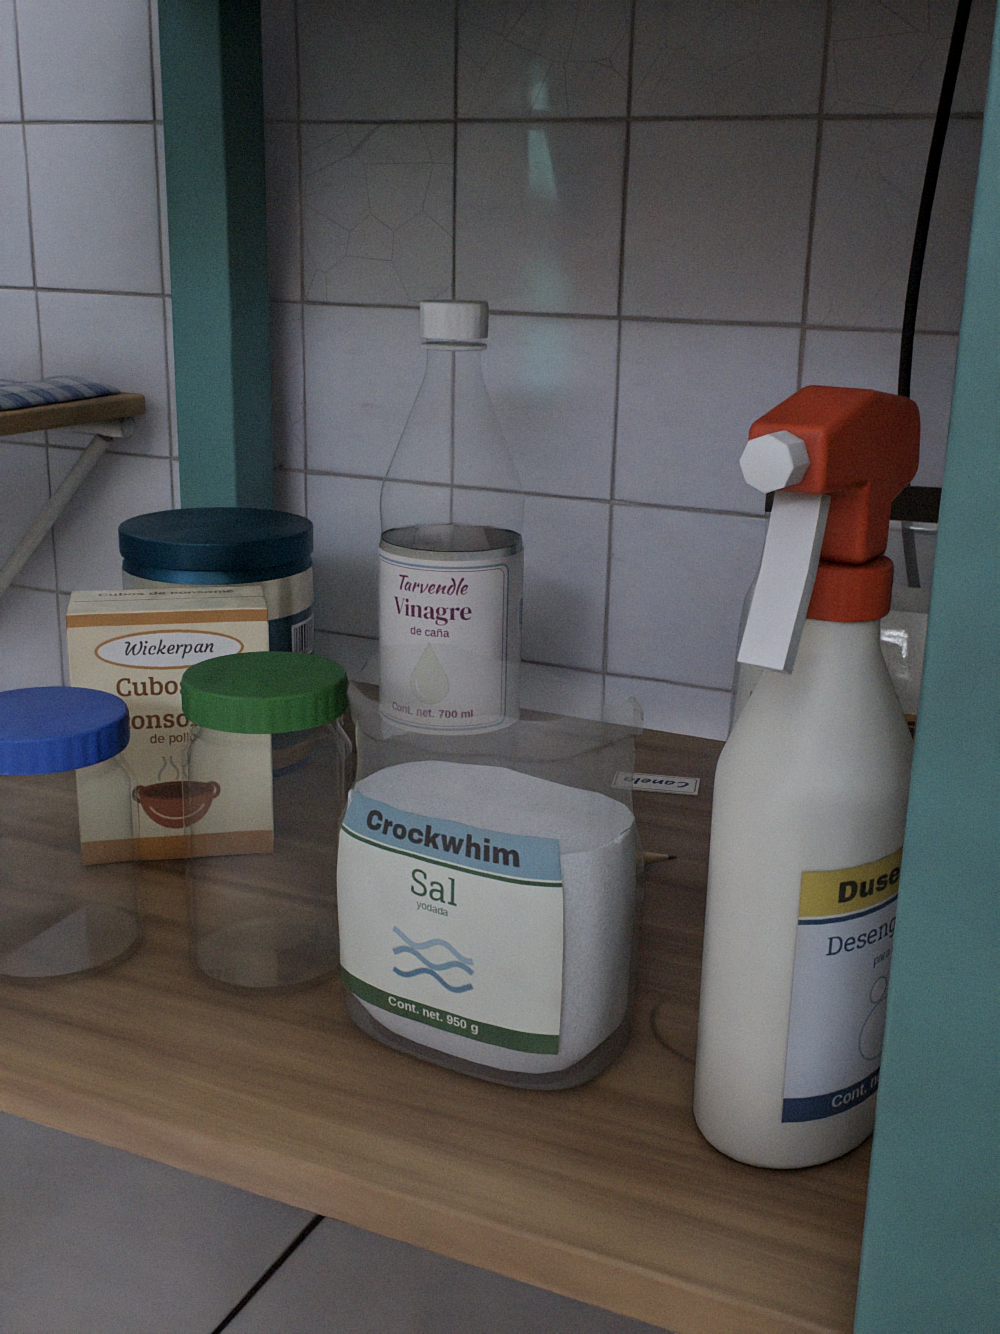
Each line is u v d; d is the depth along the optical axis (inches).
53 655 44.30
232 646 26.14
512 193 34.65
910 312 28.97
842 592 17.11
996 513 12.60
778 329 32.87
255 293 36.02
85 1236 36.03
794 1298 16.30
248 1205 37.24
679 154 32.81
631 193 33.48
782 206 32.18
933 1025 14.03
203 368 35.90
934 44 30.14
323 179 36.60
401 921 20.04
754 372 33.33
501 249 35.11
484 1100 19.82
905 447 17.54
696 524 34.82
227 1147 18.89
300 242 37.36
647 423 34.70
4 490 43.45
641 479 35.12
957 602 12.93
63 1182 38.01
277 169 37.05
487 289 35.51
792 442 15.44
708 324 33.51
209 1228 36.38
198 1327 33.16
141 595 26.70
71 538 42.85
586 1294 17.07
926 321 31.54
